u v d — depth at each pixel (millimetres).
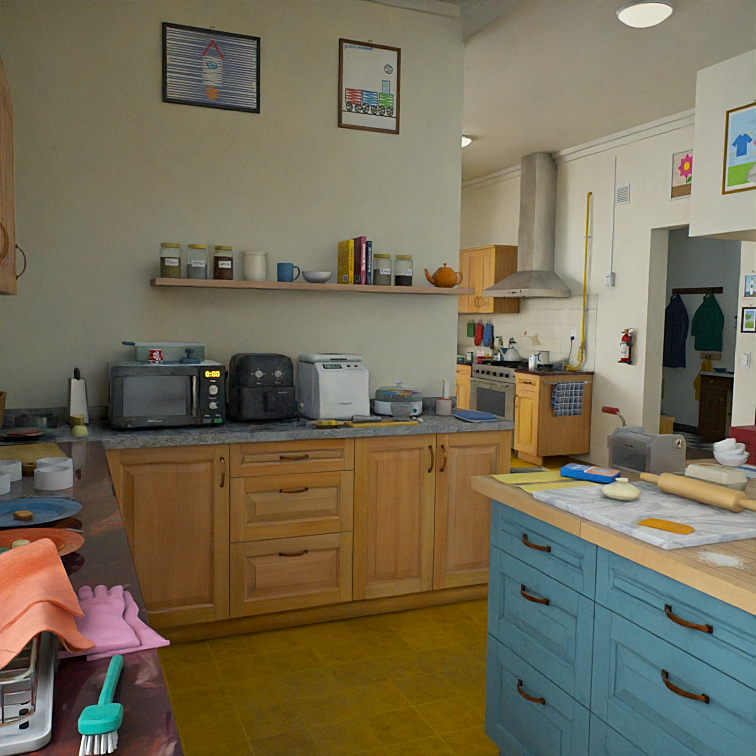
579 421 7264
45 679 1008
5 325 3301
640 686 1700
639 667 1710
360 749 2426
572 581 1924
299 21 3690
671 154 6274
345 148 3832
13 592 1124
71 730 894
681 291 9504
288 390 3453
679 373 9577
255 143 3655
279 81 3676
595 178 7205
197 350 3629
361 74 3824
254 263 3528
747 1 3983
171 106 3493
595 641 1842
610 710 1795
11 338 3315
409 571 3522
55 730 893
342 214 3855
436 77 3994
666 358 9638
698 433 8818
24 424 3113
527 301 8294
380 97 3873
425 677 2918
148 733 890
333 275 3863
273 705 2689
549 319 7919
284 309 3778
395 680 2890
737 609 1447
